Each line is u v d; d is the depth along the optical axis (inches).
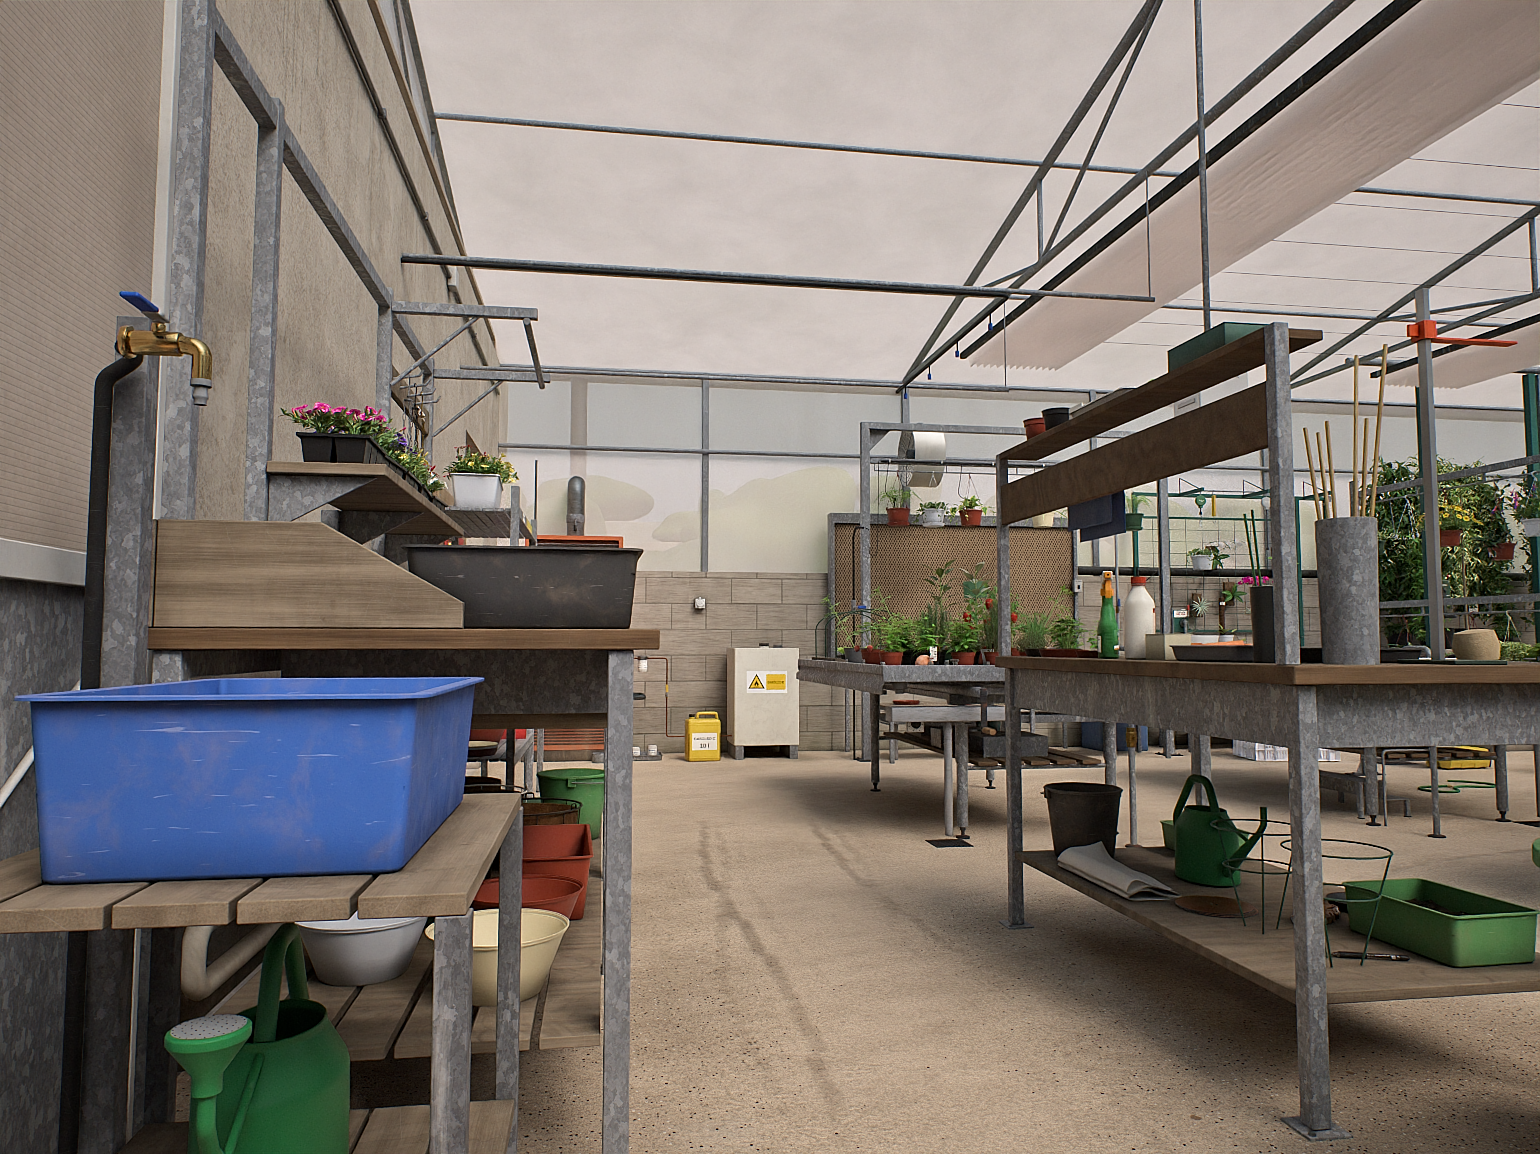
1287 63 203.27
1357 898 86.70
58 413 58.08
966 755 176.53
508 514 154.99
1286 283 285.01
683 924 121.89
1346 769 273.36
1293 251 268.99
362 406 137.77
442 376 146.20
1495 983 74.38
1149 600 98.56
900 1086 77.28
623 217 245.38
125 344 49.93
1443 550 328.00
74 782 36.63
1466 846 169.24
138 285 67.80
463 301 233.46
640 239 254.44
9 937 53.68
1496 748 194.03
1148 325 305.08
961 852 164.12
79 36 59.87
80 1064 50.42
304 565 61.01
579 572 64.85
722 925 121.46
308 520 113.28
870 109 212.18
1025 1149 67.65
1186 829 105.79
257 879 37.57
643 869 151.61
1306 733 71.70
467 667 75.52
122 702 36.88
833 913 126.90
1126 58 200.55
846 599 320.56
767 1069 80.35
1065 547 333.39
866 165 229.52
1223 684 81.32
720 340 306.40
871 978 102.24
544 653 76.48
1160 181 238.12
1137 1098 75.26
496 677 75.81
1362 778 200.78
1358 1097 75.45
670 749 312.57
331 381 122.06
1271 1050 84.17
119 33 64.75
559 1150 67.48
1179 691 87.50
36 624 55.87
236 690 54.73
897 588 323.62
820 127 217.07
